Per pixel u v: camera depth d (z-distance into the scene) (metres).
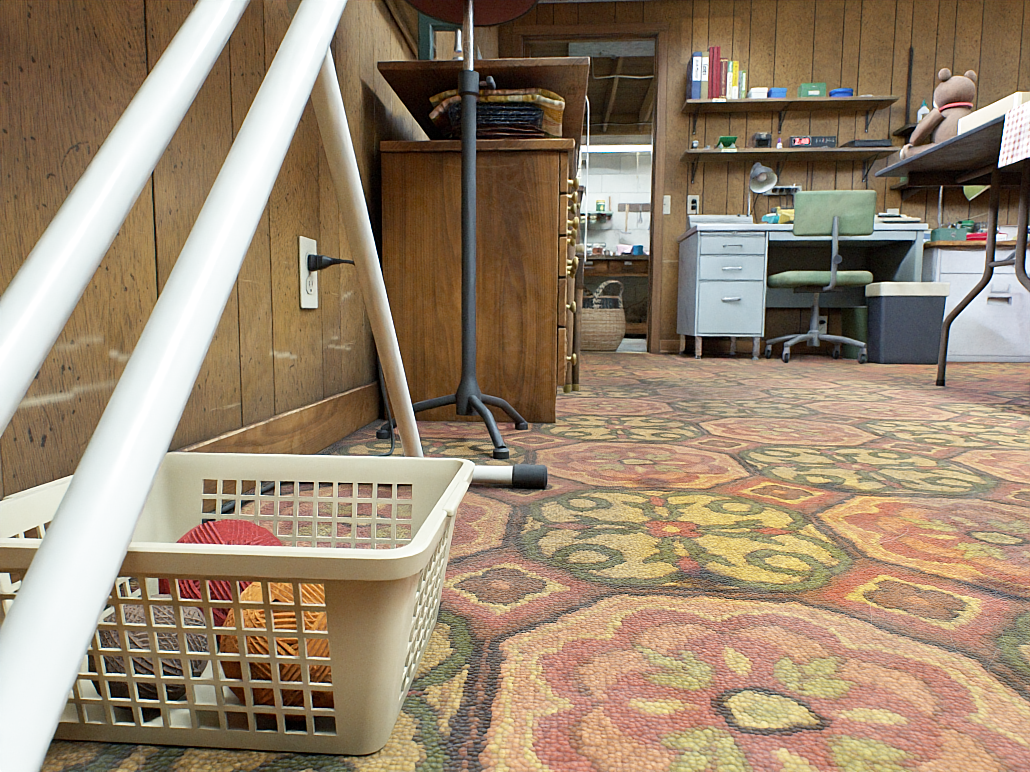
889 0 4.075
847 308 3.756
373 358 1.502
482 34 3.412
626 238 7.592
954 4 4.052
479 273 1.440
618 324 4.459
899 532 0.729
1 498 0.504
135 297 0.660
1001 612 0.532
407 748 0.360
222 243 0.297
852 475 0.993
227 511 0.791
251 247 0.905
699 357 3.767
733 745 0.364
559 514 0.788
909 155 2.203
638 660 0.454
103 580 0.217
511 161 1.412
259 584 0.376
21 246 0.520
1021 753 0.359
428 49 1.472
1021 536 0.718
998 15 4.040
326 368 1.201
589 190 7.571
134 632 0.373
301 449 1.058
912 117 4.131
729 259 3.676
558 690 0.417
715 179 4.249
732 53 4.171
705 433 1.345
